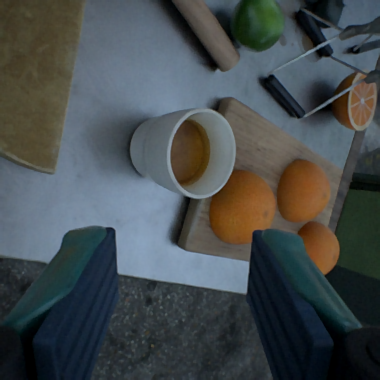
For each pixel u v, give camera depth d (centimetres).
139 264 28.8
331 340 5.5
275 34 28.6
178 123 21.4
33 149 19.2
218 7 29.8
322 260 39.3
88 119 24.0
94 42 23.4
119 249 27.3
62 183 23.6
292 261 7.7
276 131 35.0
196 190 24.6
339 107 40.9
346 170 49.8
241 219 29.5
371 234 209.5
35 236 23.0
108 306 9.0
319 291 6.6
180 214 30.9
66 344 5.7
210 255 34.3
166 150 21.3
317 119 42.7
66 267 7.2
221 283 36.0
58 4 18.9
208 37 27.5
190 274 32.9
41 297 6.2
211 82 30.7
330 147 45.8
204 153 27.0
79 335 6.4
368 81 34.8
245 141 32.2
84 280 6.9
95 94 24.0
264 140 34.0
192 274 33.1
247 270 38.6
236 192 29.6
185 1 25.3
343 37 30.5
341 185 49.6
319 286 6.9
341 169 45.3
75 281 6.8
